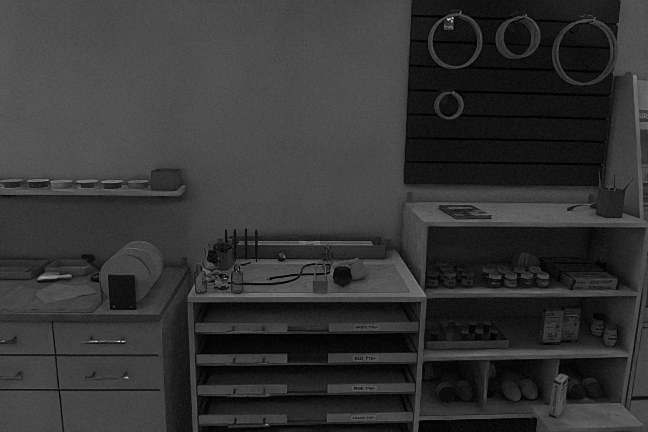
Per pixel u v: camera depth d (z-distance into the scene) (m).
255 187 2.361
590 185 2.429
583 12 2.275
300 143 2.335
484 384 2.199
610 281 2.140
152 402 1.962
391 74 2.299
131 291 1.895
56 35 2.190
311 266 2.160
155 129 2.288
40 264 2.345
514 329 2.397
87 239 2.364
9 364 1.903
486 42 2.293
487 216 2.085
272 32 2.238
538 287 2.163
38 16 2.171
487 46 2.281
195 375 1.867
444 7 2.240
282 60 2.262
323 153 2.349
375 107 2.323
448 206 2.246
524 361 2.504
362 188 2.389
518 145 2.373
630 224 2.071
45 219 2.336
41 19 2.174
